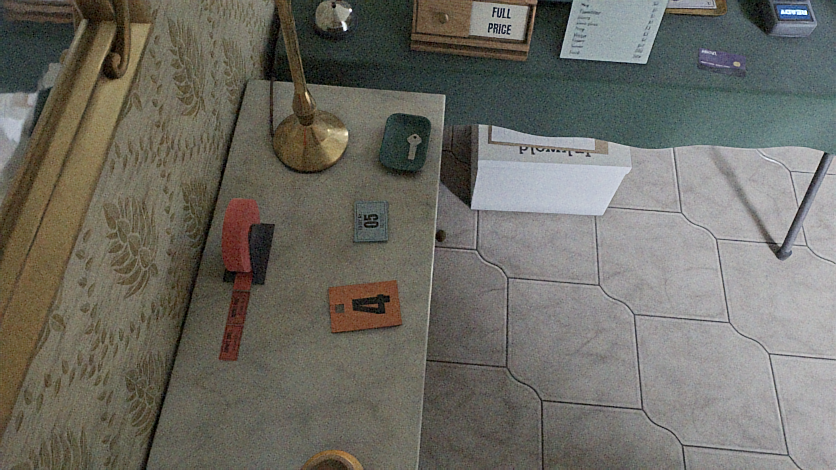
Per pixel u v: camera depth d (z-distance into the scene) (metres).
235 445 0.856
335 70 1.252
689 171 2.030
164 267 0.863
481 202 1.912
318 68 1.251
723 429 1.664
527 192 1.854
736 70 1.242
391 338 0.928
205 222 1.006
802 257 1.898
